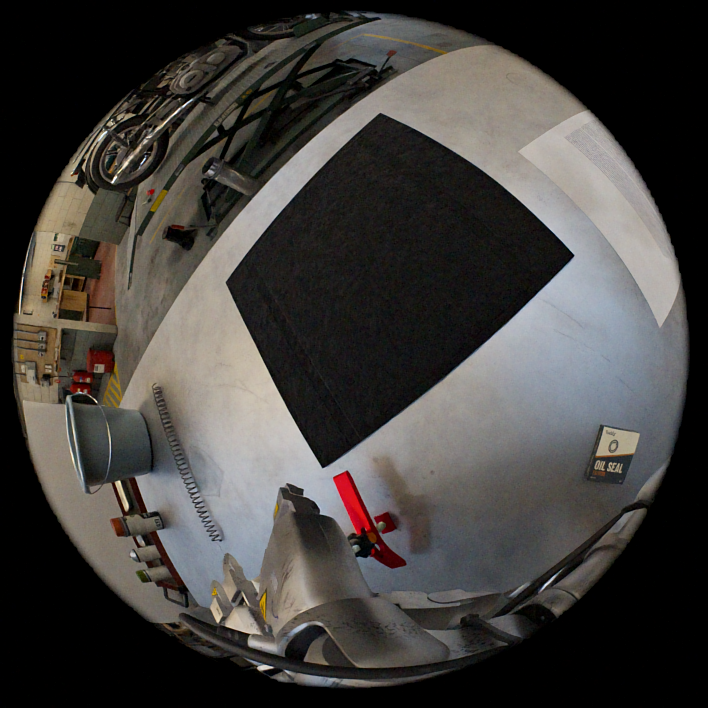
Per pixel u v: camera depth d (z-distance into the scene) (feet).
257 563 1.627
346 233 1.407
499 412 1.037
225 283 1.873
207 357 1.919
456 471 1.098
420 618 0.348
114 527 1.814
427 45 4.096
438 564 1.078
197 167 8.078
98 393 12.520
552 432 0.923
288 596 0.327
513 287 1.022
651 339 0.703
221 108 4.074
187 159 4.538
